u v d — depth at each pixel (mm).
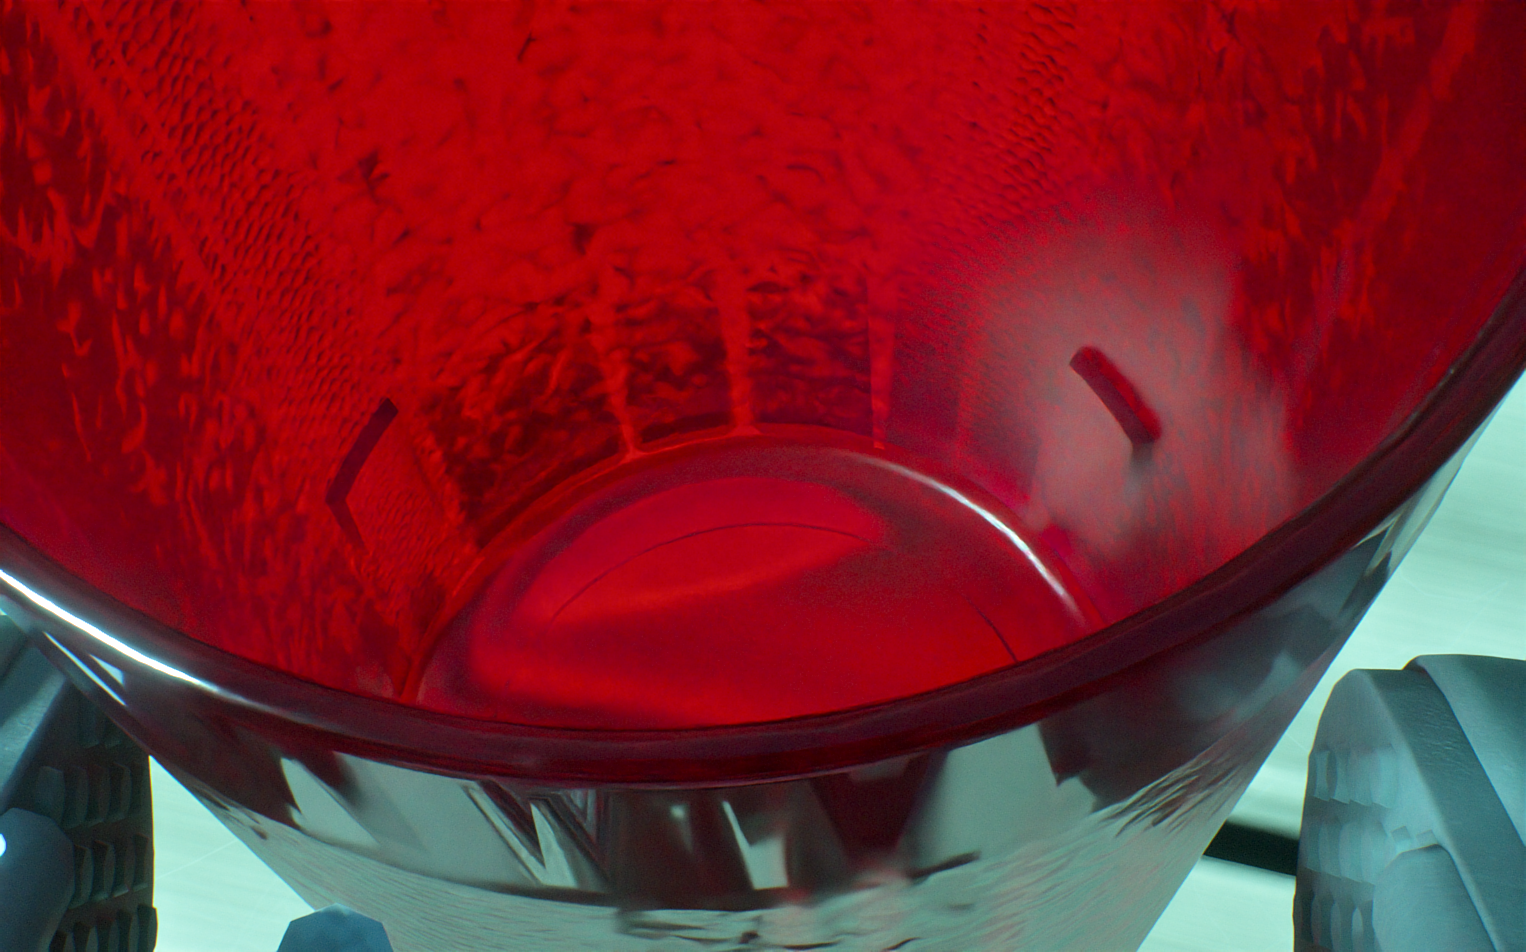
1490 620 381
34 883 117
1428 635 379
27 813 121
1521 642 380
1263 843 383
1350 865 136
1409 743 130
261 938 346
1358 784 134
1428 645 379
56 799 126
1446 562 385
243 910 347
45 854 119
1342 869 137
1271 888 360
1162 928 356
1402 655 378
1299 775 368
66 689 131
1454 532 387
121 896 144
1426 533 387
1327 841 141
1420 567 384
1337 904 138
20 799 123
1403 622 380
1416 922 117
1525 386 400
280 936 346
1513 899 116
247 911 347
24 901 115
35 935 115
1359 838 136
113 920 139
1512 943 113
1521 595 384
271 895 349
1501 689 134
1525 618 382
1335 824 141
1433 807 124
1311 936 147
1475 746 129
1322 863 142
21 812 121
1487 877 118
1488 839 121
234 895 348
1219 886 360
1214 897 359
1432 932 115
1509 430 396
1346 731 140
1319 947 146
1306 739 371
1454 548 386
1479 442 395
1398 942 117
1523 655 379
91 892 136
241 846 351
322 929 52
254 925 347
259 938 346
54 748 129
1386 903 120
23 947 113
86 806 132
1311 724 372
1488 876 118
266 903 348
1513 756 128
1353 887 138
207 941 345
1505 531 388
